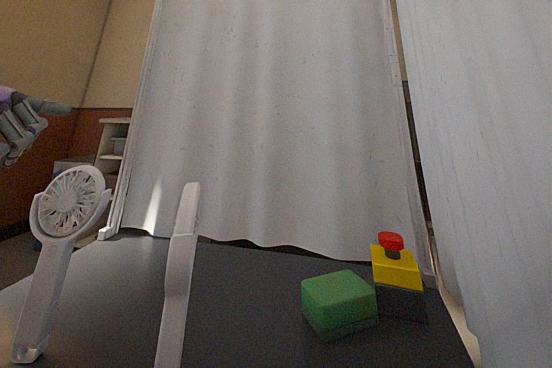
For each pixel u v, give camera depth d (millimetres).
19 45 2567
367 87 677
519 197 234
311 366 333
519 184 233
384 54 702
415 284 416
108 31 3346
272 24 791
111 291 462
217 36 827
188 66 803
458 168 337
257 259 548
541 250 216
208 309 418
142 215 700
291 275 499
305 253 2000
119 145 2277
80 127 2944
